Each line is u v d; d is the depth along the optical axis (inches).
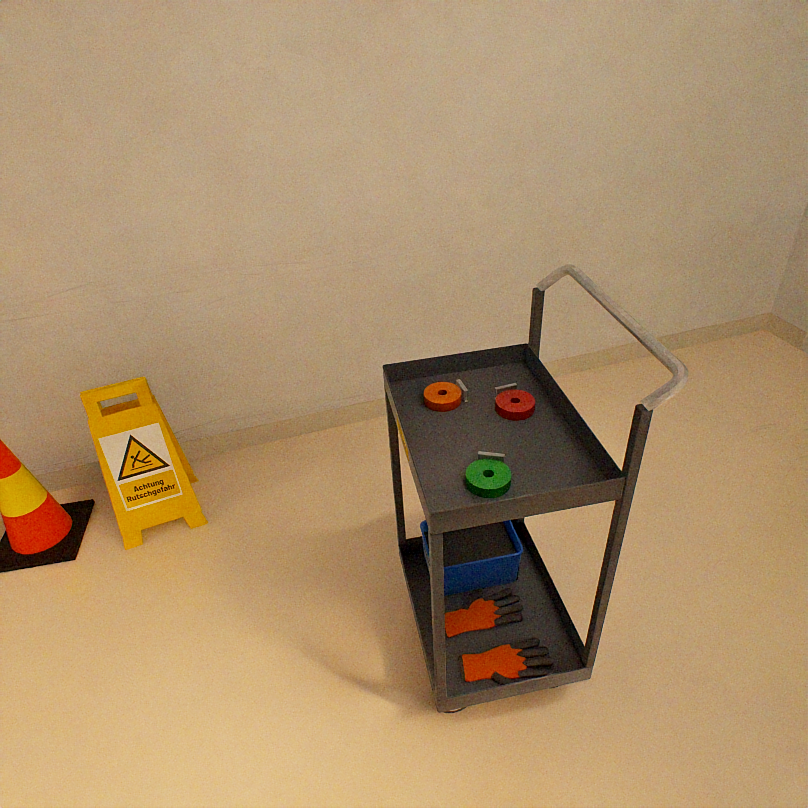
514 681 62.97
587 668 61.92
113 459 82.91
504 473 49.30
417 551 78.20
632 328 47.87
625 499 47.85
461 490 49.37
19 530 85.22
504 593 71.66
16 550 87.21
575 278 56.47
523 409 56.14
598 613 56.48
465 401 59.19
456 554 72.53
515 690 61.64
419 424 56.78
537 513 46.78
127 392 80.64
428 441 54.68
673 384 42.25
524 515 46.62
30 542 86.26
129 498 85.56
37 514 85.55
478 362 63.50
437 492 49.34
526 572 74.59
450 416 57.51
